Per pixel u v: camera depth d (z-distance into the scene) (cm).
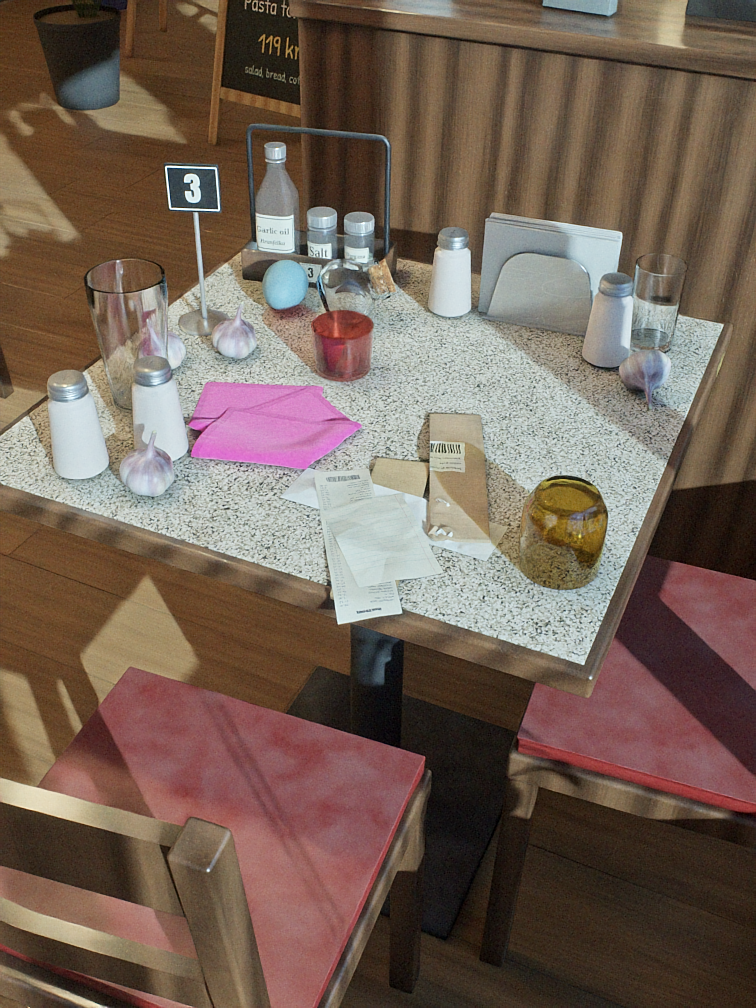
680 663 132.1
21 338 288.7
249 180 146.0
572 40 147.7
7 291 310.4
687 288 161.3
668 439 120.6
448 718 183.7
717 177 150.5
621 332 129.7
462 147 164.2
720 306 160.6
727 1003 145.8
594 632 96.2
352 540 105.3
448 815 168.1
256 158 397.2
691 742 122.3
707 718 125.1
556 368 132.6
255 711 125.2
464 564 103.3
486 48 154.4
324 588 100.6
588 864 163.0
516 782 126.4
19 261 326.2
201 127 423.8
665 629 136.7
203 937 69.9
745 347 162.5
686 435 121.6
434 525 107.2
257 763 119.2
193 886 65.1
